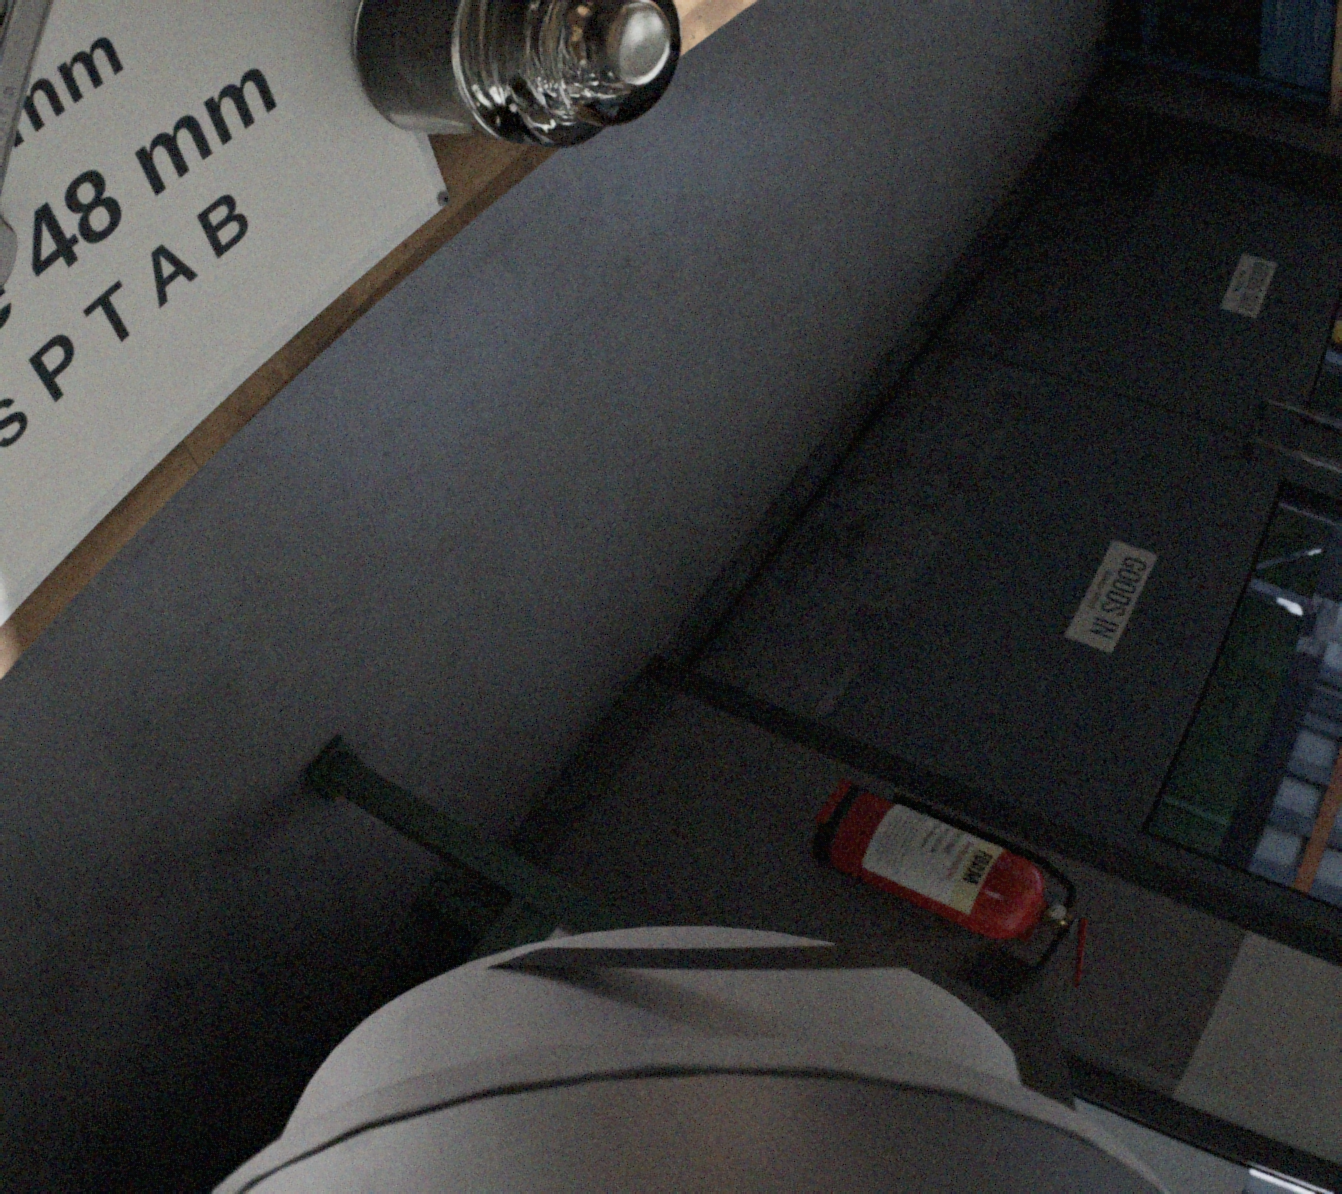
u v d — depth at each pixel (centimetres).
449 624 189.4
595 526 214.5
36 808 131.2
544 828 224.6
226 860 162.7
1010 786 225.5
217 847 160.4
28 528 32.5
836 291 261.9
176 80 31.3
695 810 221.4
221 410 37.8
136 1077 157.6
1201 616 241.1
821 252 250.3
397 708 185.1
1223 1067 168.0
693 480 237.5
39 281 30.1
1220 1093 165.3
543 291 181.1
